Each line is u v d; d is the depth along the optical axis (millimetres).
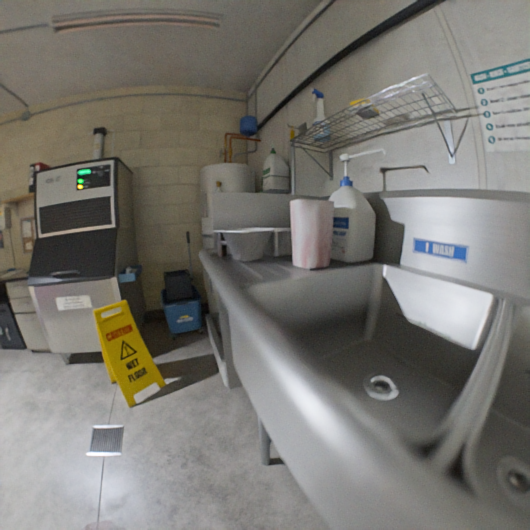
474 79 244
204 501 420
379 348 618
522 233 240
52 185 914
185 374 1208
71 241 1022
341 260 673
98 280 1050
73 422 596
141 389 938
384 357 567
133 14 497
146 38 782
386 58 482
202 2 576
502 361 120
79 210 1061
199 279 2126
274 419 260
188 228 1973
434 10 205
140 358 988
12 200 929
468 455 54
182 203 1895
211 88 1706
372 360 562
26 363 833
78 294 996
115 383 1002
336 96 801
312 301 533
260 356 195
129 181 1492
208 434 773
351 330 641
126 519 249
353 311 622
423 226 522
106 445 554
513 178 258
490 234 327
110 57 833
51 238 960
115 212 1187
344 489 107
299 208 543
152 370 1033
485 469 116
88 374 1006
